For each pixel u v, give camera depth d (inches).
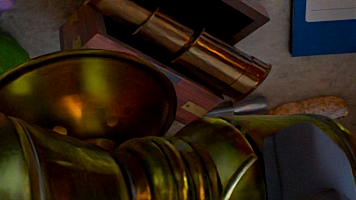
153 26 18.68
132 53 18.30
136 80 8.18
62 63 7.91
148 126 8.30
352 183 6.41
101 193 6.45
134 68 8.22
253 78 19.06
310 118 7.81
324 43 21.87
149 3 20.64
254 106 23.24
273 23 21.62
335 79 23.34
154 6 20.72
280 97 23.73
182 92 19.29
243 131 7.26
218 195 6.87
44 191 6.03
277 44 22.18
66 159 6.39
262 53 22.39
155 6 20.73
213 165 7.00
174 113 8.87
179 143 7.20
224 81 19.13
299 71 23.00
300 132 6.33
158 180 6.77
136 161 7.04
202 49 18.80
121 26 20.04
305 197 5.67
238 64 19.02
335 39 21.79
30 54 21.81
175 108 8.82
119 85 8.01
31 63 7.84
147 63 8.27
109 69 8.02
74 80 7.85
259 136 7.16
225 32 21.29
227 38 20.99
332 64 22.89
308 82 23.35
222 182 6.92
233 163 6.94
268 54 22.43
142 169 6.95
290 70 22.95
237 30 20.87
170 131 24.47
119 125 7.93
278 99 23.78
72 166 6.37
